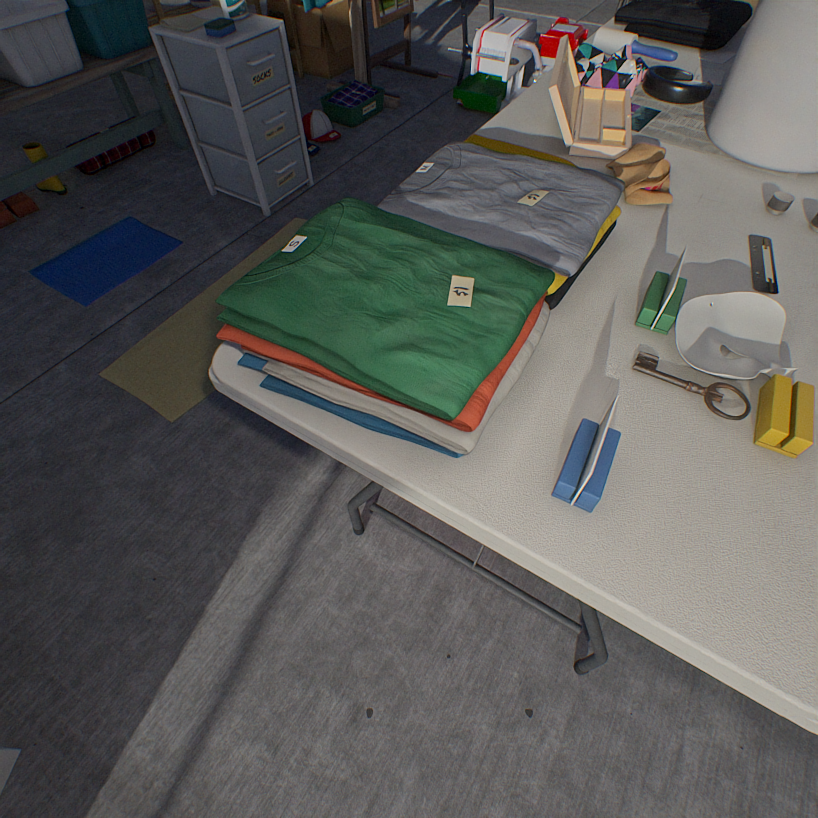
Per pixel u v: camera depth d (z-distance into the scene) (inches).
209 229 81.34
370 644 42.31
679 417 21.58
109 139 88.23
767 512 18.79
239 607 44.24
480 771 36.88
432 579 45.72
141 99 114.43
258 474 52.69
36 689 40.31
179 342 64.77
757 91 32.70
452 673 40.92
